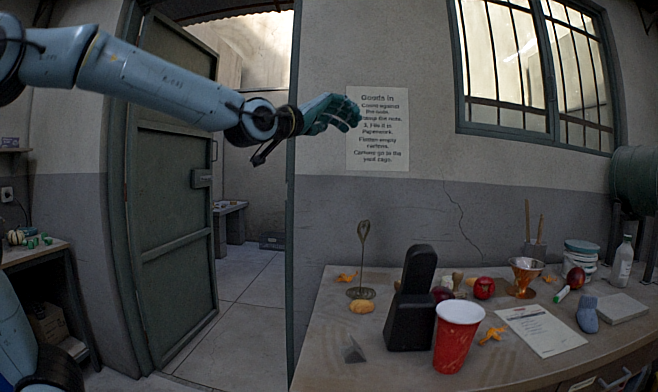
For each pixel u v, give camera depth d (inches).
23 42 6.09
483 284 23.99
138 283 47.74
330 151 35.30
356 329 20.72
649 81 26.00
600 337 13.36
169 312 58.63
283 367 59.28
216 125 15.69
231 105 15.52
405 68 33.10
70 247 42.68
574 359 12.26
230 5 77.30
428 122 33.59
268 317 83.18
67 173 40.84
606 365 12.32
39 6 33.20
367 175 35.14
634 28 24.82
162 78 12.61
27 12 30.36
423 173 34.36
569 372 11.66
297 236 36.90
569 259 26.20
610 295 18.36
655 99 26.20
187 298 67.12
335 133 34.99
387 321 18.74
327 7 33.12
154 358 49.94
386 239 35.74
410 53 32.78
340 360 16.73
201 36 131.56
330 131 35.03
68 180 40.96
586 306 16.27
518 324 18.69
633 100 27.69
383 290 28.20
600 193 31.06
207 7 77.12
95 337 44.88
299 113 19.84
